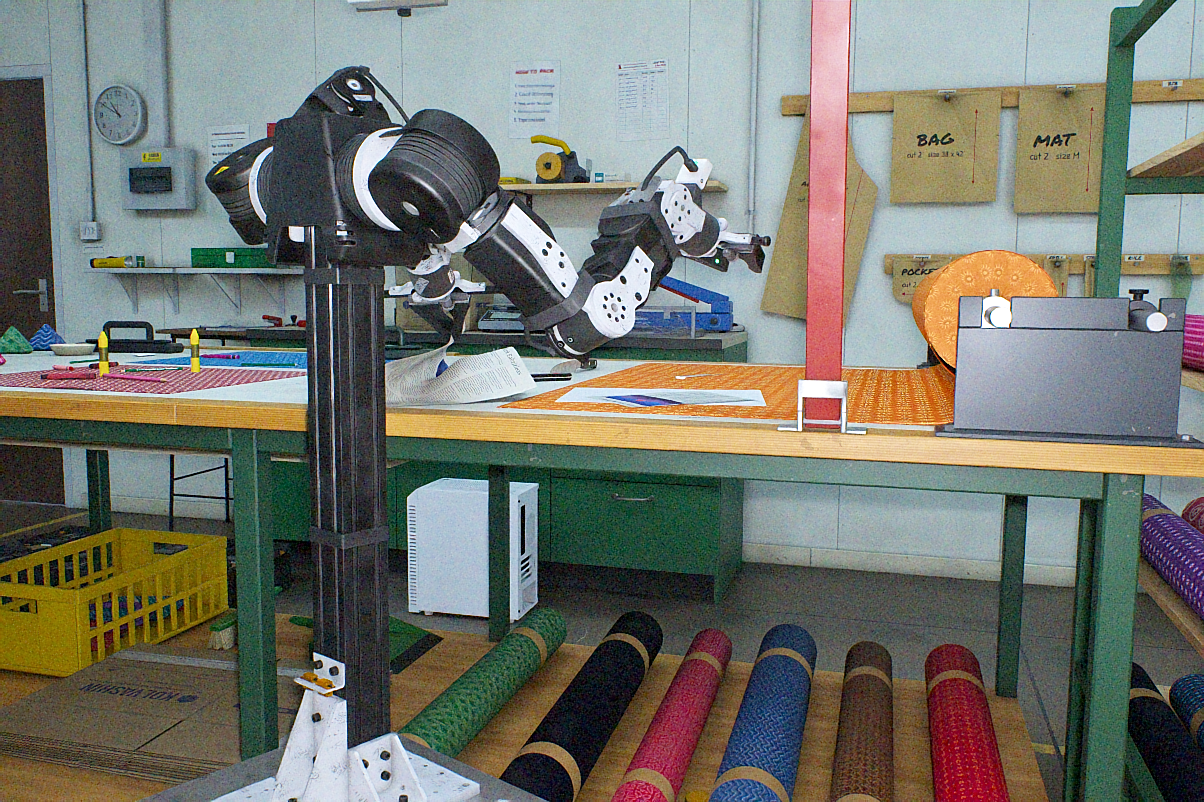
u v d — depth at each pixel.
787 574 3.875
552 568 3.691
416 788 1.161
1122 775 1.183
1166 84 3.471
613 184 3.813
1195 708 1.916
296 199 1.081
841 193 1.114
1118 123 1.978
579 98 4.038
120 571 2.713
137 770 1.755
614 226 1.158
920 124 3.683
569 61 4.033
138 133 4.571
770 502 4.005
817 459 1.238
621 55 3.975
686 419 1.290
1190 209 3.508
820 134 1.103
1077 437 1.117
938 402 1.465
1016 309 1.148
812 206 1.126
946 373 1.857
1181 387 3.574
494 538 2.413
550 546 3.626
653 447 1.239
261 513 1.468
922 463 1.205
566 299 1.044
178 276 4.617
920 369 2.093
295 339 3.806
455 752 1.774
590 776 1.774
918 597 3.599
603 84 4.006
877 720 1.797
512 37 4.084
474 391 1.467
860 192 3.763
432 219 0.995
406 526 3.764
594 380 1.811
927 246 3.749
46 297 4.837
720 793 1.498
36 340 2.485
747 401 1.488
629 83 3.977
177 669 2.135
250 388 1.628
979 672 2.044
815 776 1.781
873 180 3.775
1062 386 1.143
